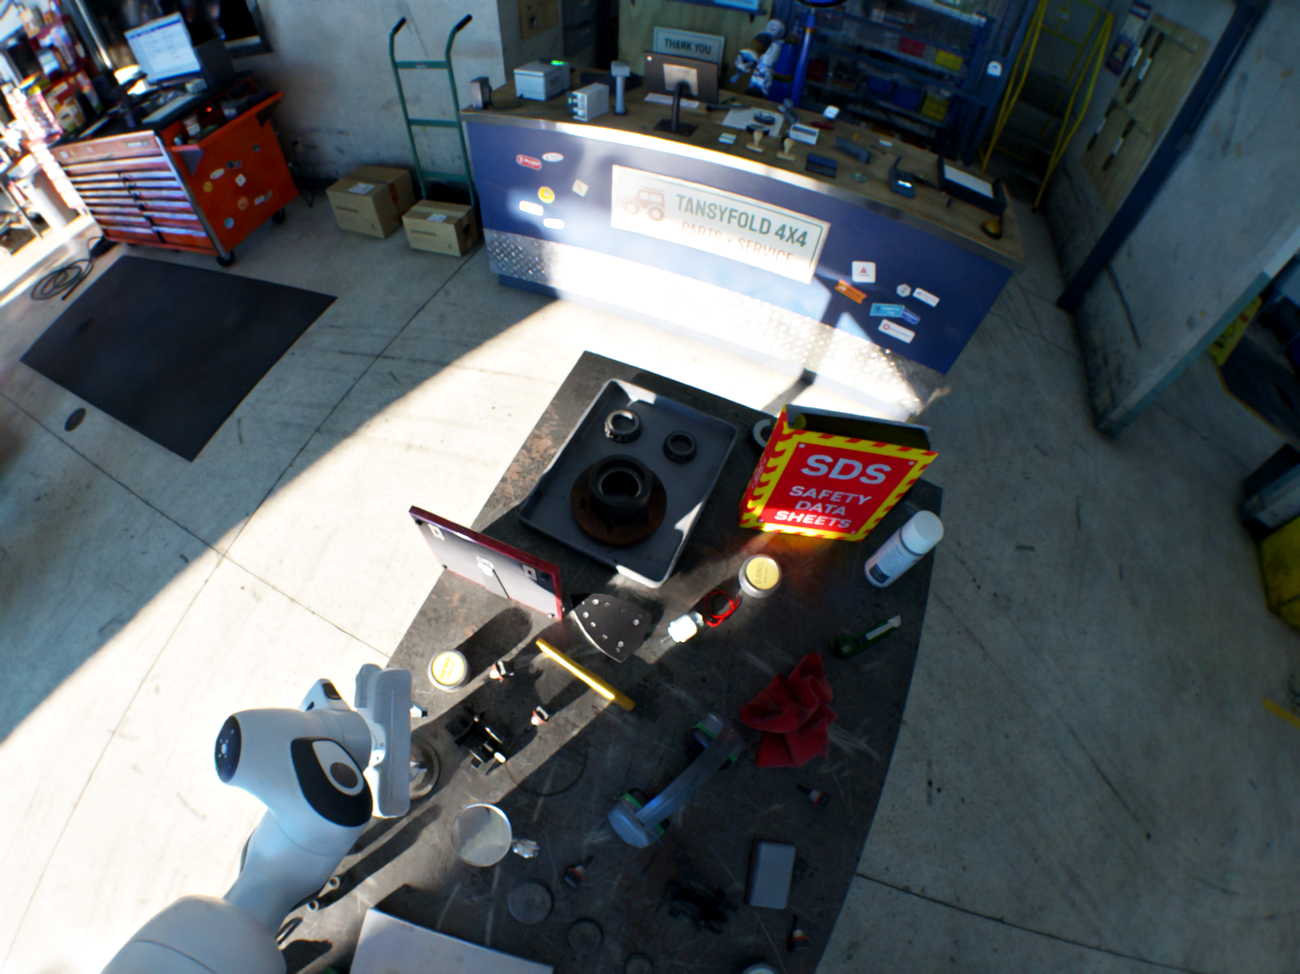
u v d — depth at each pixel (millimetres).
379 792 621
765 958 697
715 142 1609
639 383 1209
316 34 2251
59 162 2552
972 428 2163
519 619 977
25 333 3070
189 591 1984
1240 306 1205
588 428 1152
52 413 2576
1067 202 2753
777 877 726
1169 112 1476
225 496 2183
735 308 2131
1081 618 1723
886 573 915
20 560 2109
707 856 780
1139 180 1707
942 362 1809
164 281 3051
